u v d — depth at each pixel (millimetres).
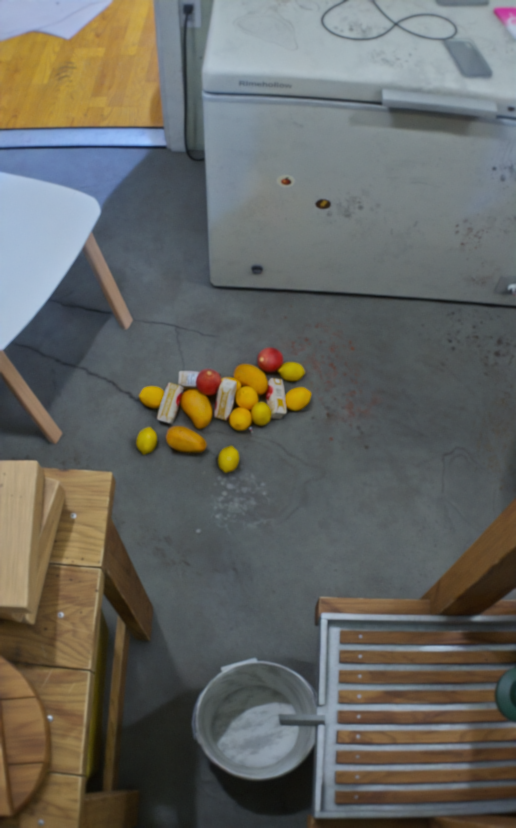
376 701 1411
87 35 2936
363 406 2173
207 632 1883
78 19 2982
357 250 2126
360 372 2221
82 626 1042
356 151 1782
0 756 900
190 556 1971
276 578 1949
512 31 1679
